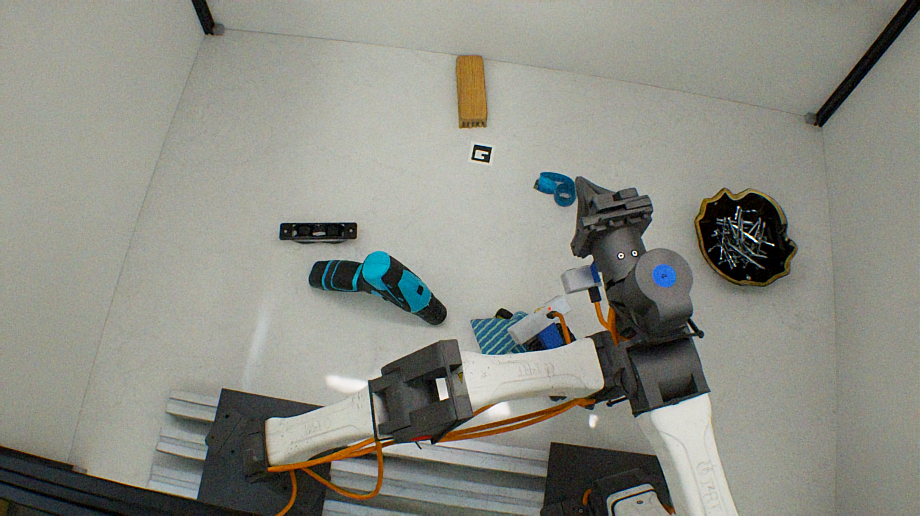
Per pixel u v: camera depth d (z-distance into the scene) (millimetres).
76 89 975
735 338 1205
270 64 1383
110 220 1152
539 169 1312
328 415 872
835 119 1310
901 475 928
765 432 1146
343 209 1272
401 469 1114
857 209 1189
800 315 1223
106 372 1153
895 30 1076
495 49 1366
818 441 1141
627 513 863
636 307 683
